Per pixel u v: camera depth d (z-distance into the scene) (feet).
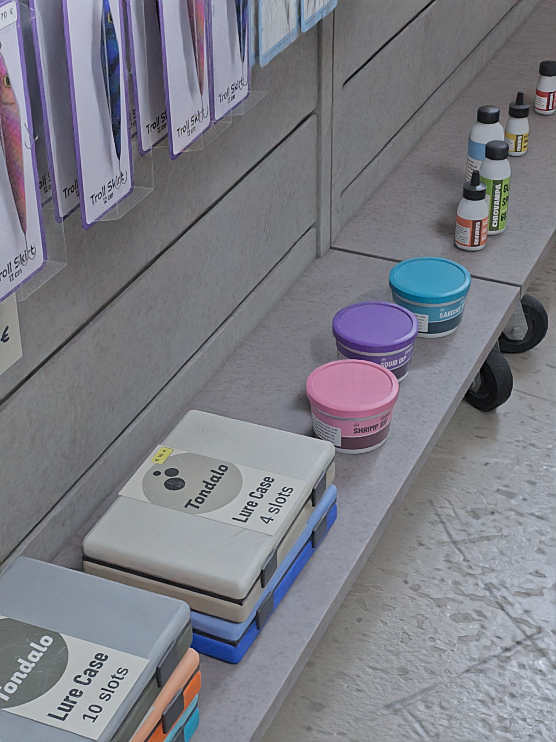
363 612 4.366
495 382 5.145
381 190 5.933
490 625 4.313
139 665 3.023
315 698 4.064
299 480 3.794
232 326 4.799
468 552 4.602
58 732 2.867
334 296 5.181
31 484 3.742
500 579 4.490
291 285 5.240
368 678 4.129
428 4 6.179
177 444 3.941
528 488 4.886
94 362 3.920
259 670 3.579
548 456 5.043
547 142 6.337
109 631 3.114
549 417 5.248
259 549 3.558
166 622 3.137
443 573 4.516
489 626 4.309
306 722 3.986
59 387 3.766
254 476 3.811
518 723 3.977
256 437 3.966
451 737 3.935
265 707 3.472
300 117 4.952
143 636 3.100
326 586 3.844
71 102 2.523
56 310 3.658
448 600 4.409
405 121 6.111
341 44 5.115
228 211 4.550
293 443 3.940
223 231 4.548
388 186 5.965
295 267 5.240
